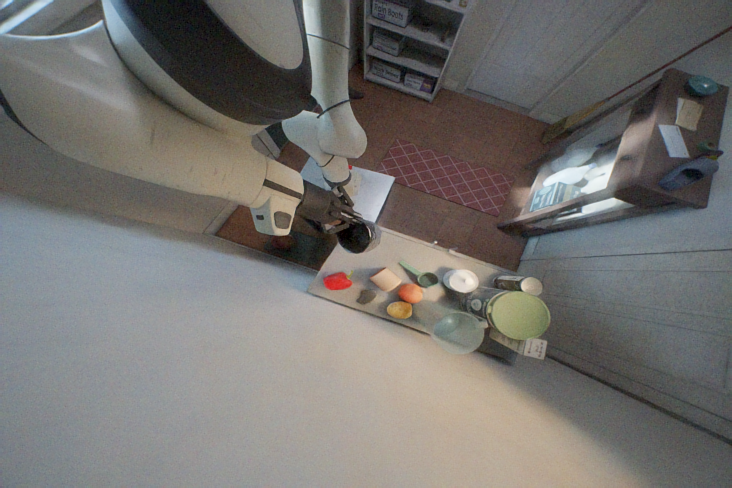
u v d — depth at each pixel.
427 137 1.649
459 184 1.572
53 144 0.106
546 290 1.150
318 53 0.318
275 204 0.203
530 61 1.452
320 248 1.389
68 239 0.358
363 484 0.117
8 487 0.074
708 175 0.690
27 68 0.087
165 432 0.109
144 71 0.112
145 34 0.083
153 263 0.383
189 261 0.489
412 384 0.254
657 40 1.125
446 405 0.232
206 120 0.142
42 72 0.090
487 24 1.287
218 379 0.158
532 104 1.729
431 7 1.281
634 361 0.689
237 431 0.123
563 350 0.906
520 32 1.330
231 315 0.276
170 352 0.169
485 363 0.471
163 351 0.168
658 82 0.905
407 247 0.598
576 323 0.918
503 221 1.540
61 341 0.144
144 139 0.118
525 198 1.596
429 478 0.134
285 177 0.199
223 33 0.083
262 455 0.114
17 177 0.579
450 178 1.578
